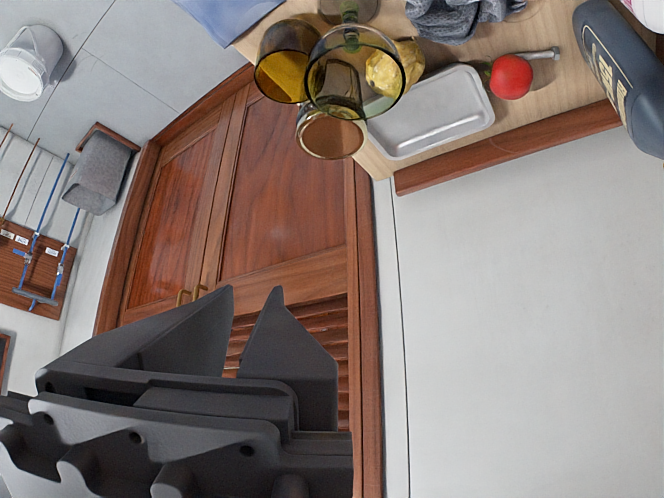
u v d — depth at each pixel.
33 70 1.023
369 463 0.523
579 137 0.469
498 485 0.413
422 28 0.368
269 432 0.052
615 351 0.389
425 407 0.518
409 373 0.555
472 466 0.444
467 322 0.530
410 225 0.654
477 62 0.425
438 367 0.531
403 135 0.558
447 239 0.600
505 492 0.403
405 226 0.660
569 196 0.496
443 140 0.535
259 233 1.050
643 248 0.405
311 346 0.084
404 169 0.634
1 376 1.292
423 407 0.520
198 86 1.487
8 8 0.944
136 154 1.858
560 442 0.389
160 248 1.416
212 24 0.367
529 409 0.431
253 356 0.078
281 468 0.053
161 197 1.604
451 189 0.629
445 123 0.530
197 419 0.054
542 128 0.500
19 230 1.568
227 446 0.052
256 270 0.989
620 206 0.442
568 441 0.384
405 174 0.629
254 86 1.432
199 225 1.260
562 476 0.370
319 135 0.409
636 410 0.345
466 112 0.506
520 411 0.437
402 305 0.607
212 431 0.052
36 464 0.052
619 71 0.276
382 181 0.731
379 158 0.617
